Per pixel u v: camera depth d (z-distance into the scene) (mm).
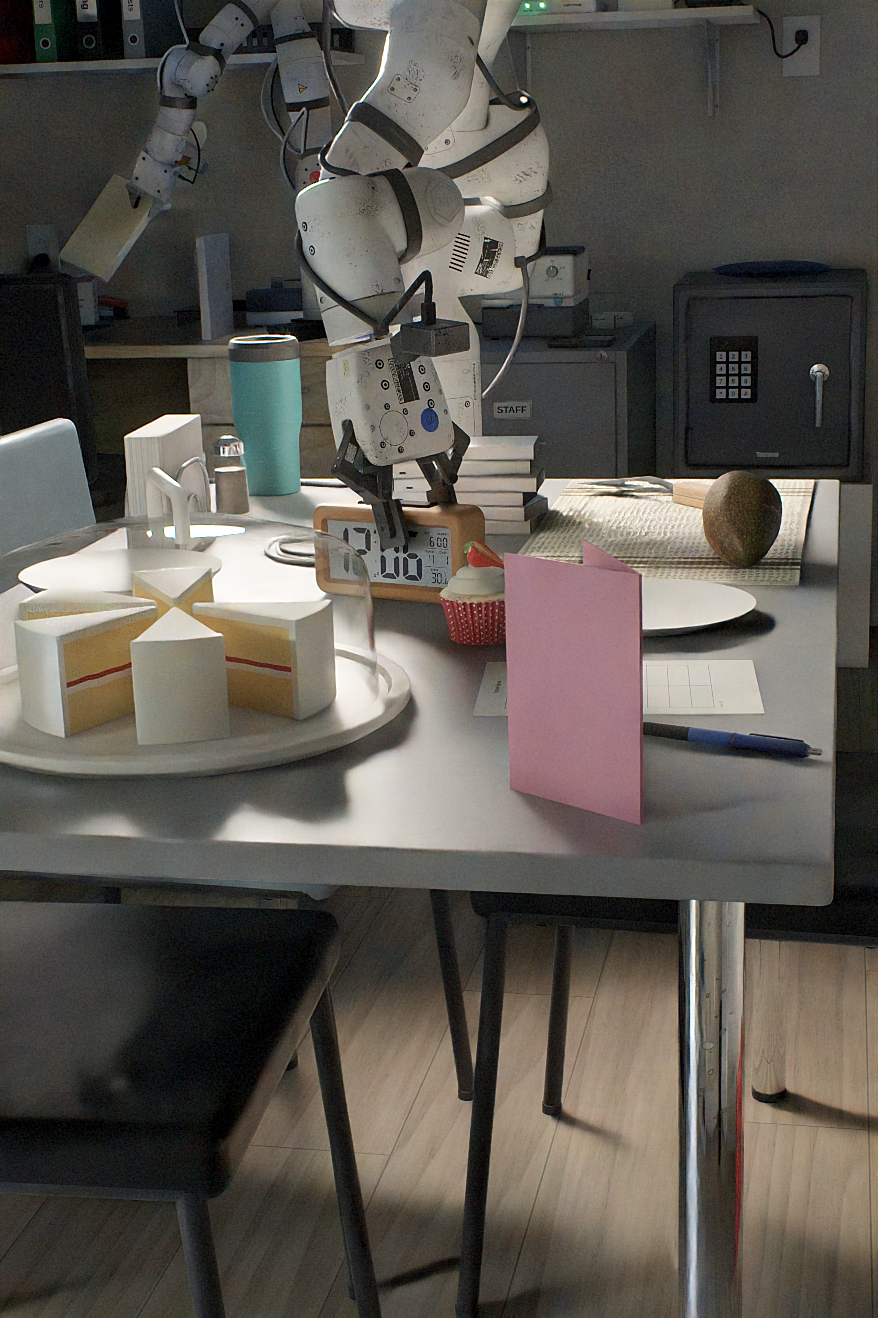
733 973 1137
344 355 1632
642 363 4176
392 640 1555
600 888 1079
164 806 1180
